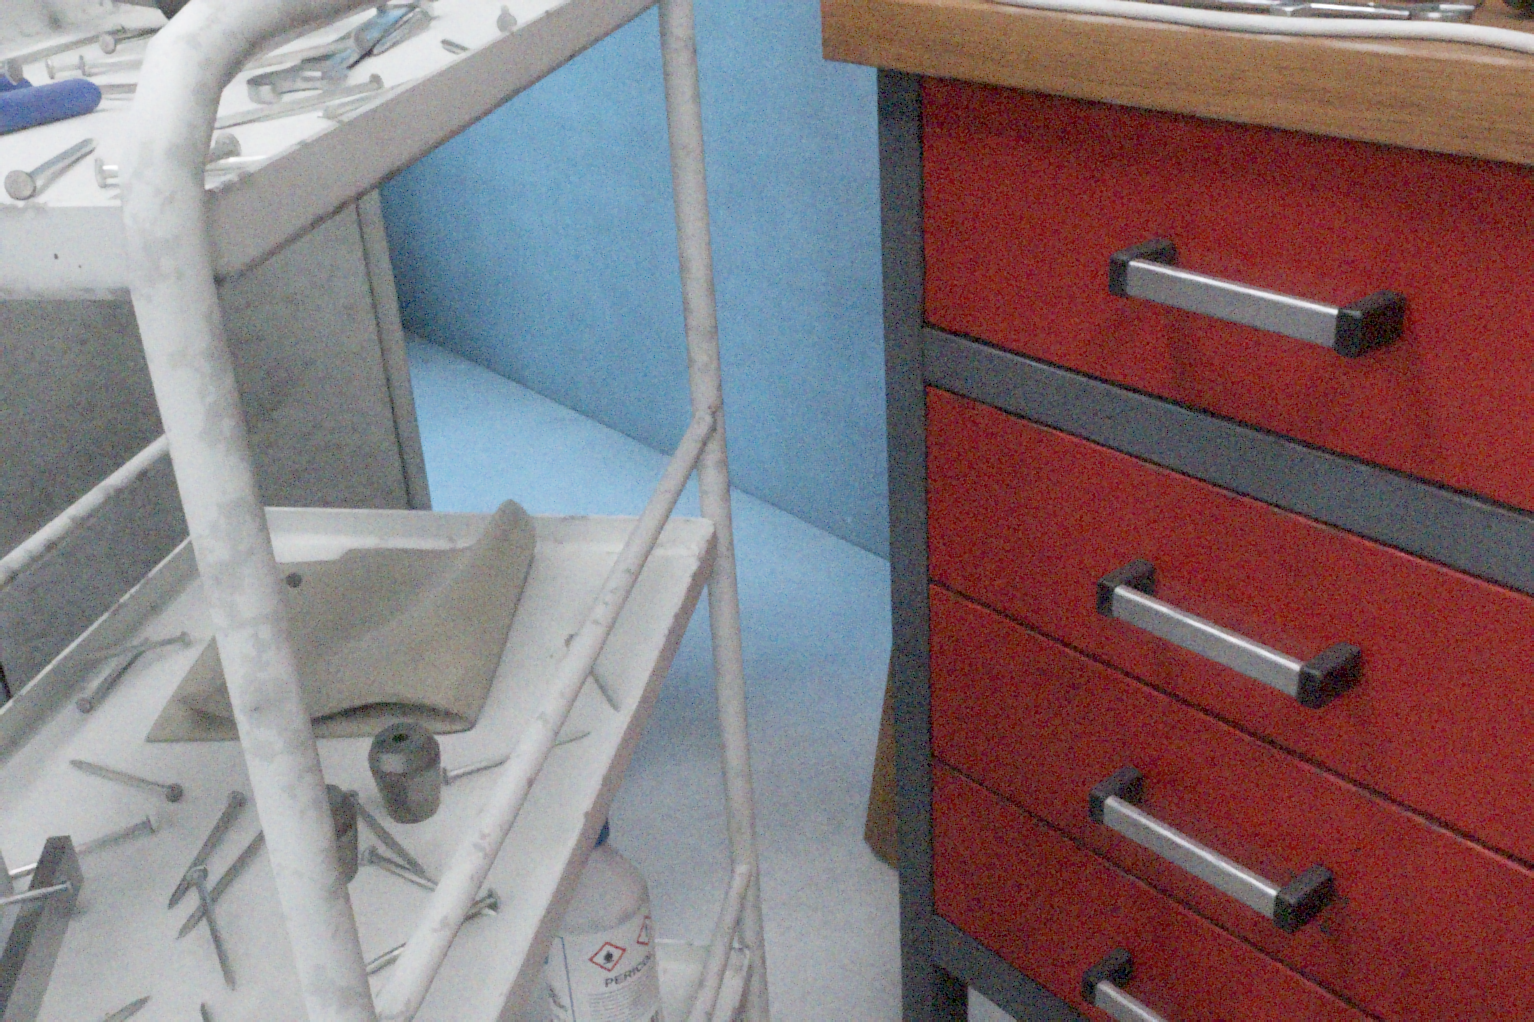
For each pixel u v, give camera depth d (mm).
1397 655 750
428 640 810
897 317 956
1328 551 762
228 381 370
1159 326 799
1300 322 690
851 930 1427
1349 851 812
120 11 862
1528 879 732
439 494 2345
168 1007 625
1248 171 729
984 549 962
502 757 761
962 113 859
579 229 2409
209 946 656
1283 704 815
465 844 561
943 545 992
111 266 373
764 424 2185
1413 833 776
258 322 1236
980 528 959
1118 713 915
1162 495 834
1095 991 957
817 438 2098
